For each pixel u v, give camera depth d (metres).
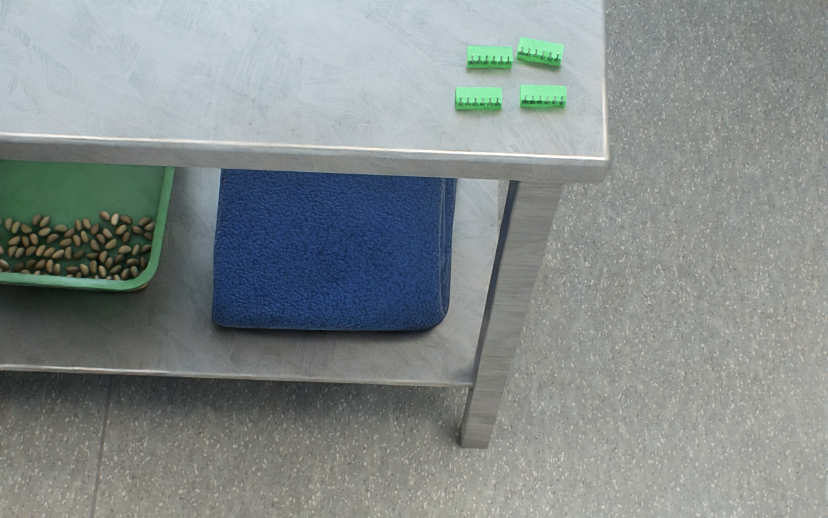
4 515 1.602
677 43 1.918
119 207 1.494
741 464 1.660
